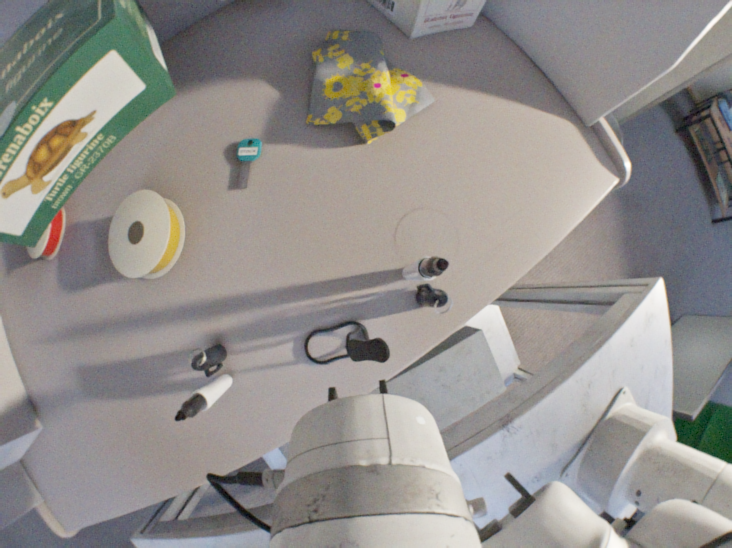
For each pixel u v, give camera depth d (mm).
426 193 272
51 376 230
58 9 57
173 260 251
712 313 1136
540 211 281
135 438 241
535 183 282
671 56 106
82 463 228
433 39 281
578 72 238
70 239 242
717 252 1169
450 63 280
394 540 61
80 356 238
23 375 221
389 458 92
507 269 275
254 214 261
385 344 186
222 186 259
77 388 235
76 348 238
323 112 259
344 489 80
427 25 259
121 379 243
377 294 266
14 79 54
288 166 264
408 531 64
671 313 1066
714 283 1148
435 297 220
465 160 276
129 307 248
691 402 440
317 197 265
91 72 80
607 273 1022
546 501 106
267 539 216
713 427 716
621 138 768
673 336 873
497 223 276
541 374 284
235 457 251
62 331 236
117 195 249
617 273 1027
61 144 101
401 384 695
